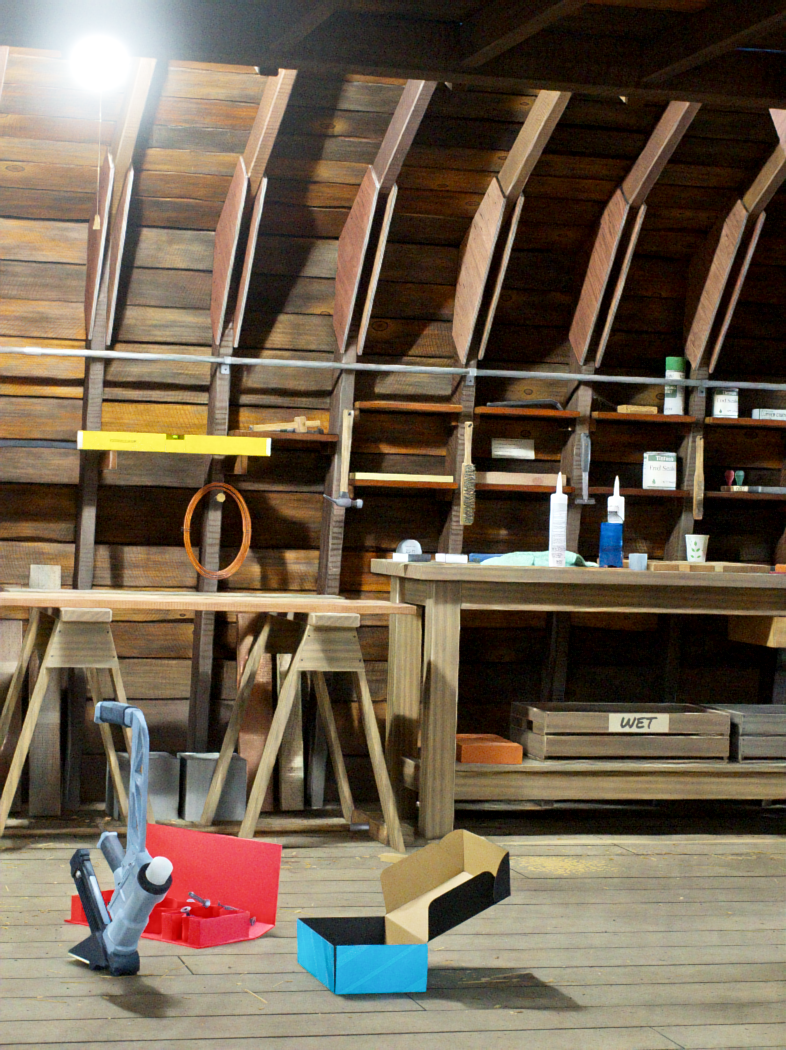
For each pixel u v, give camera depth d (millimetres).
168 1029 4500
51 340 7445
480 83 4978
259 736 7677
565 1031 4597
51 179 7173
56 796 7392
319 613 6751
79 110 6870
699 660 8223
